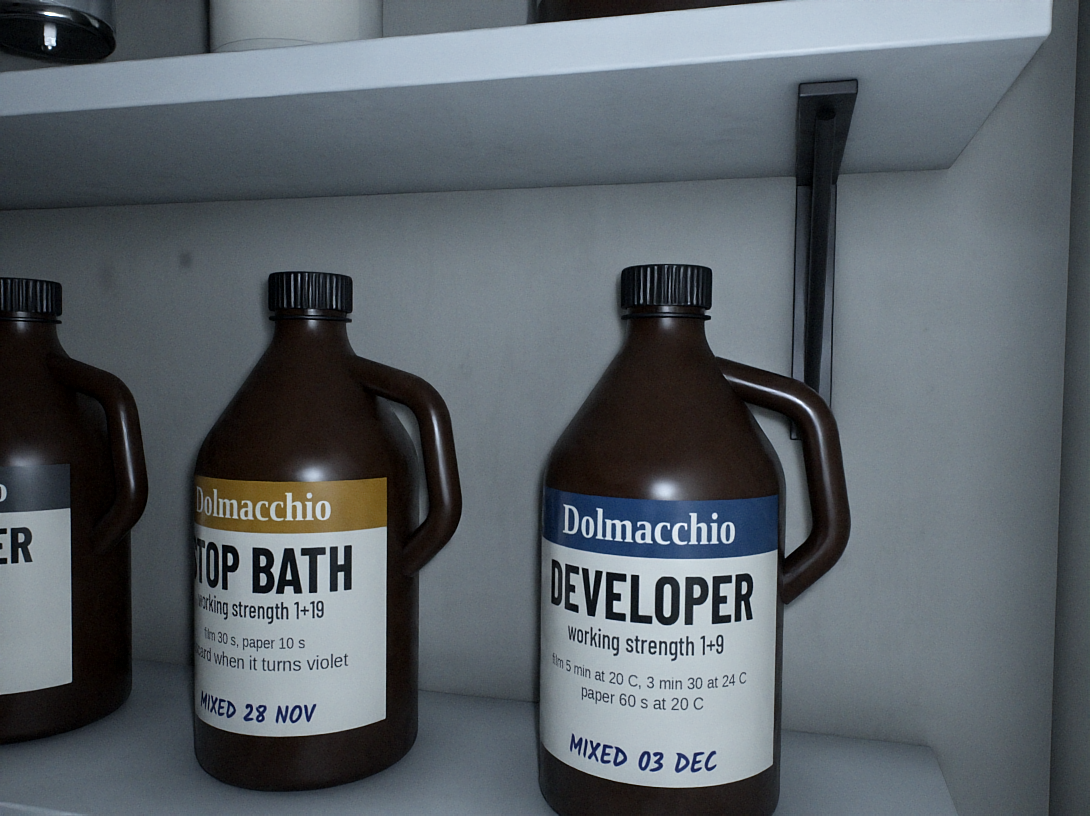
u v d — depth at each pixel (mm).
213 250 612
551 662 412
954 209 492
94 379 504
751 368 416
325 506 428
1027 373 486
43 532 488
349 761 440
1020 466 488
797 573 410
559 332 552
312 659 430
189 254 617
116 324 634
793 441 519
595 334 546
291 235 596
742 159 472
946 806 432
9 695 483
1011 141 483
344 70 365
